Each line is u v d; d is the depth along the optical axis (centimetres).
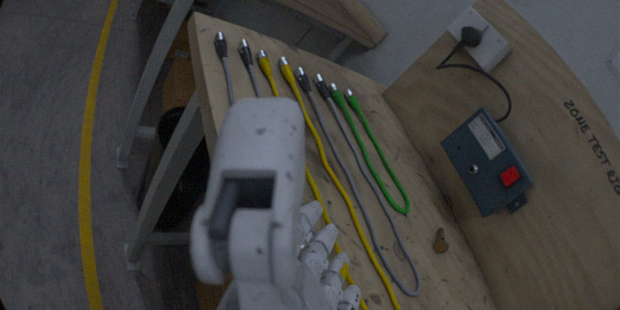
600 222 32.1
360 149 46.0
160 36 75.4
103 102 116.6
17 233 60.2
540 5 60.8
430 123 59.8
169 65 161.0
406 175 50.8
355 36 96.4
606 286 28.2
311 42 128.7
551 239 39.2
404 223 41.0
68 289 65.2
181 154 54.1
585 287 31.7
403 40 95.9
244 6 178.6
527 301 40.0
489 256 47.6
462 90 55.0
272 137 6.2
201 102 33.3
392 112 66.2
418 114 62.0
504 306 43.2
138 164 113.3
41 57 99.7
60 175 84.8
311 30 129.6
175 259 100.3
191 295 95.3
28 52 94.1
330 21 87.7
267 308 5.1
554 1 57.1
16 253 56.3
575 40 53.7
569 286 34.3
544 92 42.4
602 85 48.3
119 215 95.0
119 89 127.2
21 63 88.7
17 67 86.1
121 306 75.4
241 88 36.7
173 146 53.3
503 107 48.6
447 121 57.1
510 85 47.6
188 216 115.4
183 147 52.8
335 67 61.3
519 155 45.8
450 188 55.4
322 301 8.4
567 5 54.1
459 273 42.5
